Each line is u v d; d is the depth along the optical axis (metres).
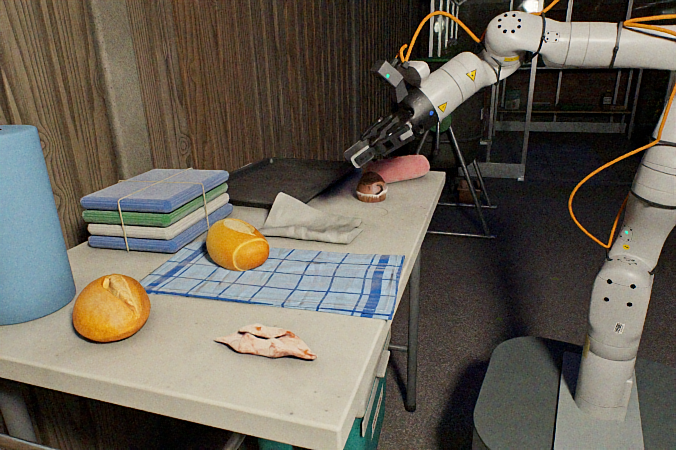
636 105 5.105
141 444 1.219
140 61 1.079
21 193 0.544
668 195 0.785
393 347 1.365
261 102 1.656
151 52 1.121
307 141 2.117
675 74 0.779
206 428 1.379
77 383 0.490
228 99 1.445
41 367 0.499
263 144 1.693
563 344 1.214
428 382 1.541
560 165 4.209
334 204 0.988
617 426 0.937
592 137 5.405
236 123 1.511
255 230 0.700
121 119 1.024
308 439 0.417
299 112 2.013
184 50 1.223
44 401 0.901
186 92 1.247
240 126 1.543
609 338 0.897
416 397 1.477
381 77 0.755
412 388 1.389
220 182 0.884
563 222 2.882
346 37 2.530
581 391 0.973
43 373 0.501
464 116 2.577
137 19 1.063
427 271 2.304
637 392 1.040
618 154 4.555
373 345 0.516
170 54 1.181
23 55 0.813
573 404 0.997
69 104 0.903
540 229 2.784
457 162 2.679
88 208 0.771
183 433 1.344
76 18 0.913
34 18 0.832
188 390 0.454
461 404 1.442
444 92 0.764
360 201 1.002
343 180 1.167
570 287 2.113
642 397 1.025
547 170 4.057
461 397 1.471
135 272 0.705
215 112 1.388
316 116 2.205
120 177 1.059
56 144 0.892
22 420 0.657
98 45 0.962
